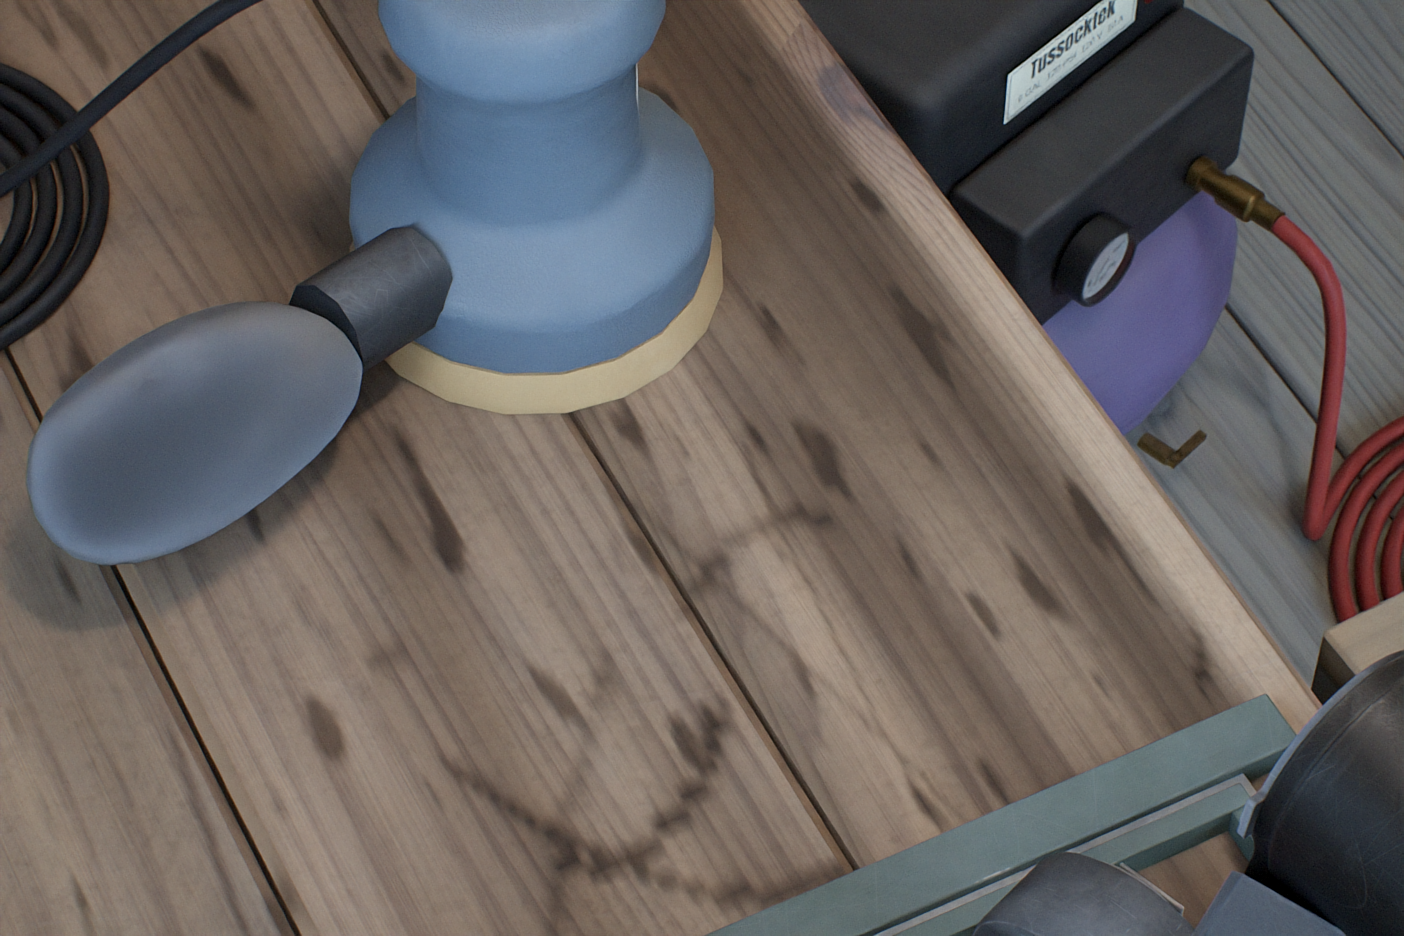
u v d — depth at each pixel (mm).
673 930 1018
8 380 1149
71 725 1062
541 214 1106
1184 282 2155
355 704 1068
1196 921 1019
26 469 1125
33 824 1039
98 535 1041
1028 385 1147
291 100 1230
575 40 1047
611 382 1138
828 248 1185
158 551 1050
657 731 1062
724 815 1043
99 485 1038
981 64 2001
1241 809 1030
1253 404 2319
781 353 1155
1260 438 2301
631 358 1139
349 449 1129
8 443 1132
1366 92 2503
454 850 1035
